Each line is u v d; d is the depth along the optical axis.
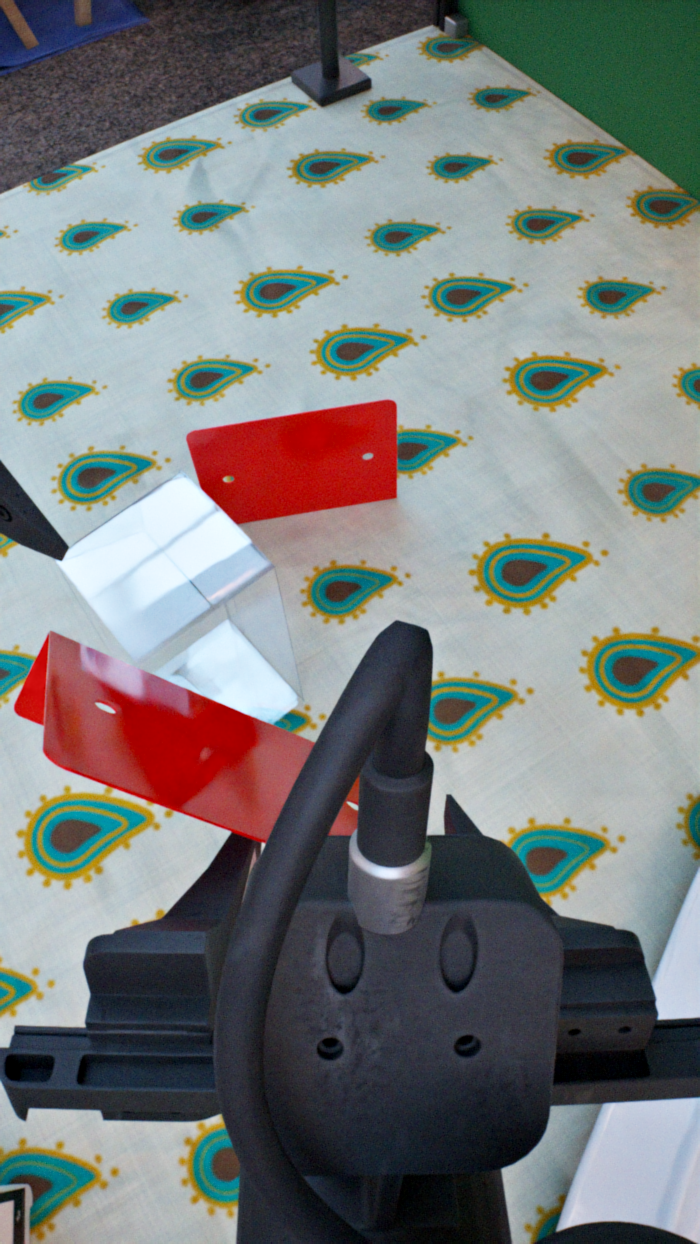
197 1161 0.436
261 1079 0.109
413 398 0.667
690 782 0.519
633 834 0.506
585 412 0.654
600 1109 0.439
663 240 0.742
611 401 0.658
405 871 0.117
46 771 0.541
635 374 0.670
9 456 0.660
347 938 0.127
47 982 0.481
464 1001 0.127
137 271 0.751
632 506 0.613
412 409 0.662
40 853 0.517
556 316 0.702
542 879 0.497
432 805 0.521
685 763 0.525
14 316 0.733
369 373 0.681
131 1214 0.425
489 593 0.586
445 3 0.890
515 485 0.625
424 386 0.672
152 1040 0.207
